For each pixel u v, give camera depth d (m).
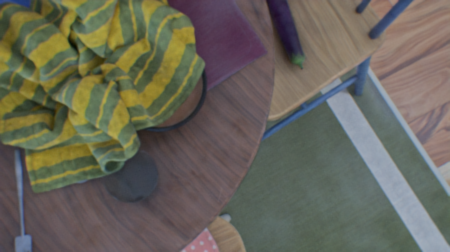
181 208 0.915
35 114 0.907
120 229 0.909
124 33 0.882
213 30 0.975
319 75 1.265
